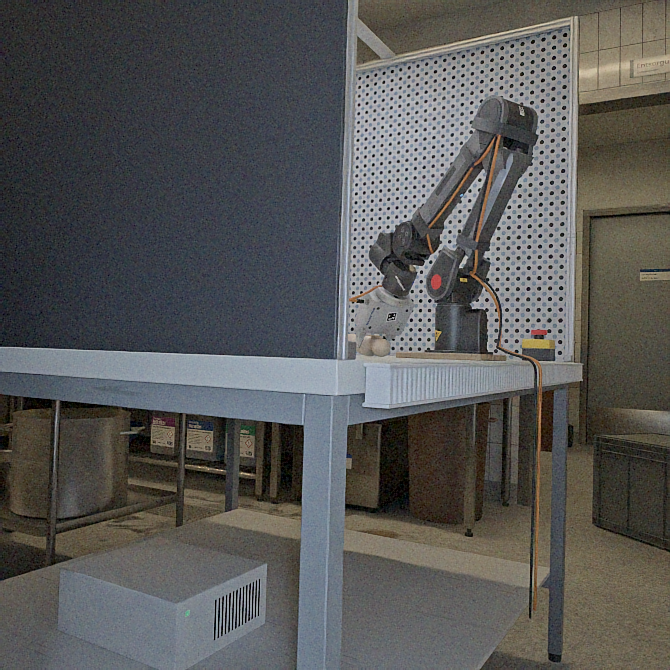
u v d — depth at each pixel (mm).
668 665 1617
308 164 618
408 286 1240
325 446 613
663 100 3190
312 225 612
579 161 5899
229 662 1111
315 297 607
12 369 853
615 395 5714
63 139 810
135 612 1109
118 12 768
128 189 745
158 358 716
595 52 3264
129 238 740
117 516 1936
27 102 853
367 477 3093
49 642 1161
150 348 715
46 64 835
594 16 3274
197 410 697
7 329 853
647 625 1862
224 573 1213
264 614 1272
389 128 1975
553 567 1633
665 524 2626
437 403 850
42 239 823
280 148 636
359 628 1267
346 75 608
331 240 601
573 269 1662
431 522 2955
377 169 1990
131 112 748
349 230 616
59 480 1886
